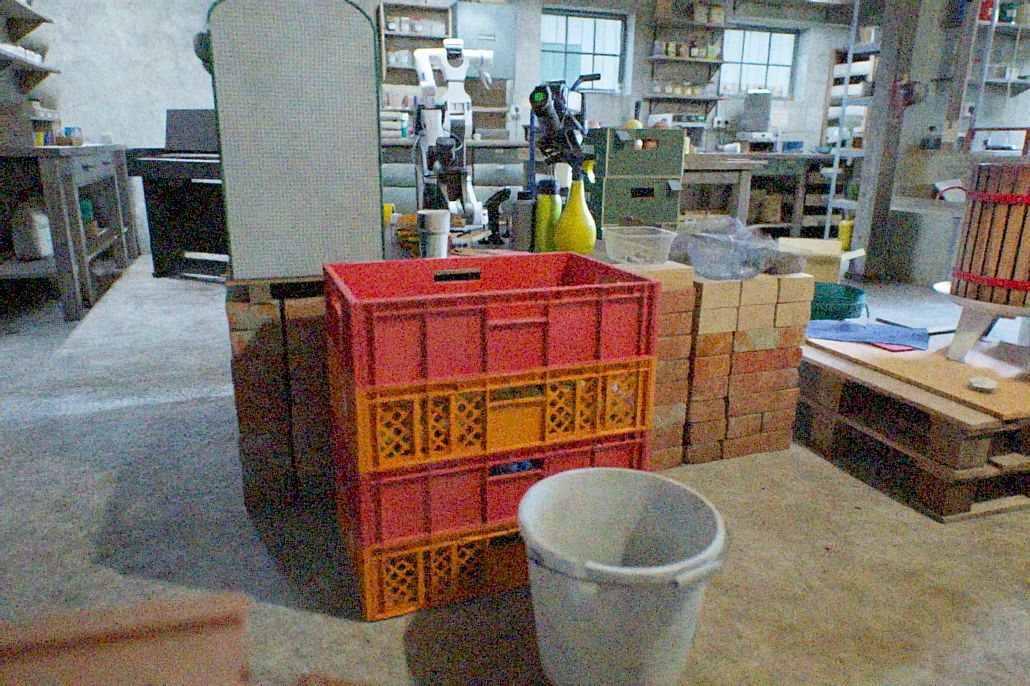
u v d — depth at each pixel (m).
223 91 1.464
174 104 5.158
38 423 2.200
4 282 4.086
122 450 2.020
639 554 1.310
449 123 4.760
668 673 1.105
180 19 5.034
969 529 1.667
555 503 1.274
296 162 1.544
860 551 1.570
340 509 1.629
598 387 1.362
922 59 4.419
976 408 1.677
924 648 1.269
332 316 1.458
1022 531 1.662
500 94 5.955
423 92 4.559
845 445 2.046
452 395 1.252
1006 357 2.050
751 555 1.549
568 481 1.286
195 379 2.619
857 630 1.314
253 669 1.196
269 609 1.348
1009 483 1.832
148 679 0.410
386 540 1.289
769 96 6.509
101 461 1.950
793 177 6.777
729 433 1.991
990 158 3.957
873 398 2.112
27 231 3.605
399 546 1.301
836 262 4.428
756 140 6.558
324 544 1.567
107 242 4.379
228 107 1.476
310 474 1.742
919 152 4.467
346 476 1.491
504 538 1.541
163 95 5.119
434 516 1.313
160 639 0.441
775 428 2.054
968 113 4.608
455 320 1.227
